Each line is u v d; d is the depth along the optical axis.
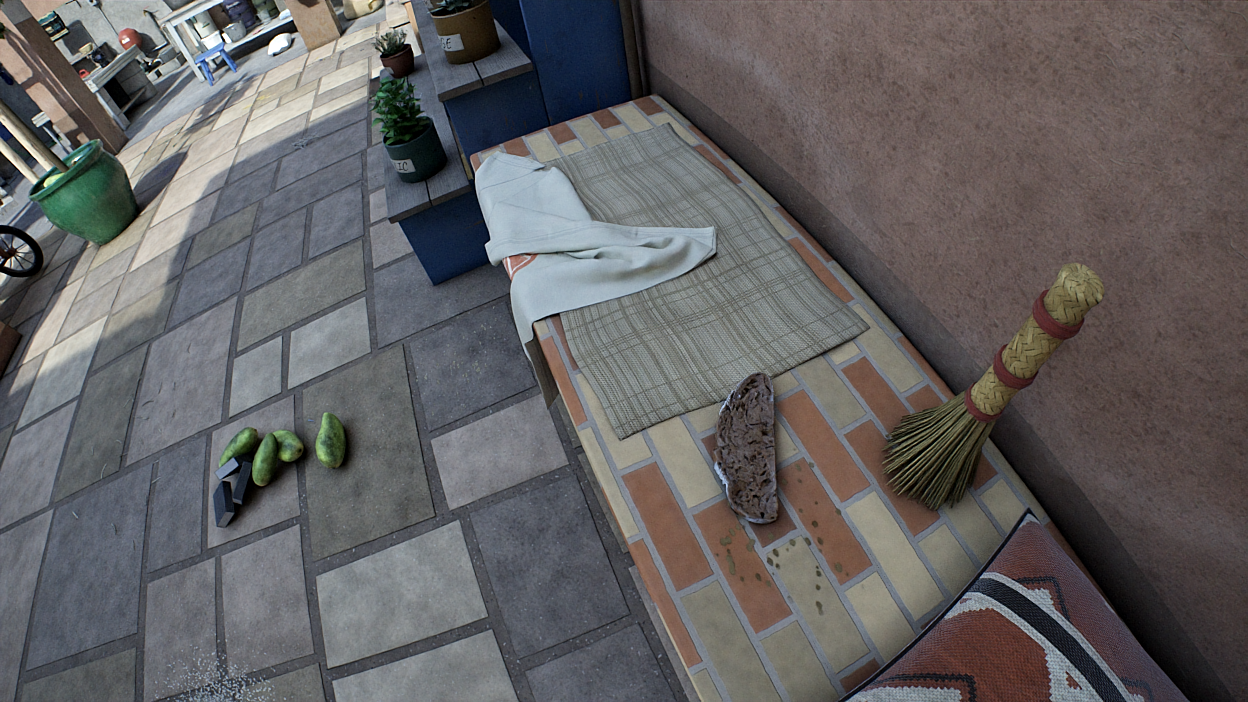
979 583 0.380
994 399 0.367
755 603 0.453
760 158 0.804
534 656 0.809
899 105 0.475
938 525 0.470
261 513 1.011
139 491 1.065
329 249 1.581
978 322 0.491
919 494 0.494
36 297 1.838
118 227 1.997
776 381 0.601
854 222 0.643
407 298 1.381
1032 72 0.314
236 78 3.359
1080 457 0.399
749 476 0.521
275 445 1.039
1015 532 0.403
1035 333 0.303
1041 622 0.311
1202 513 0.276
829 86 0.567
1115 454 0.356
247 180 2.048
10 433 1.254
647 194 0.834
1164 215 0.256
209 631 0.835
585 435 0.586
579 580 0.887
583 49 1.067
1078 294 0.258
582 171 0.899
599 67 1.118
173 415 1.216
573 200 0.824
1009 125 0.359
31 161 3.965
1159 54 0.216
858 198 0.614
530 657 0.809
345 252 1.555
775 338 0.637
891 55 0.451
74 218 1.751
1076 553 0.426
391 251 1.521
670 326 0.666
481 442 1.085
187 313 1.502
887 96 0.485
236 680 0.775
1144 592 0.342
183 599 0.879
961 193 0.448
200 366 1.328
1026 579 0.347
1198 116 0.209
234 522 0.999
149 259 1.797
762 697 0.397
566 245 0.752
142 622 0.843
